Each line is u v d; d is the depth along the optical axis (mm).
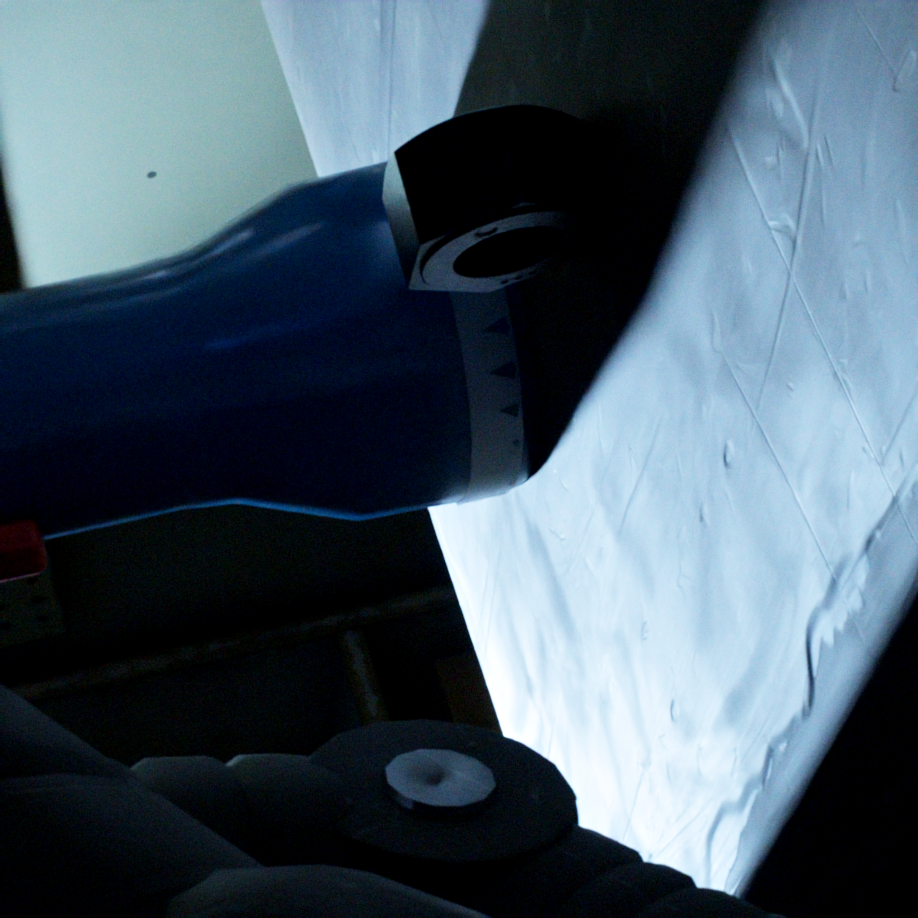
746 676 236
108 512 310
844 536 196
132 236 949
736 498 226
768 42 187
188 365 301
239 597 1295
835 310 186
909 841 256
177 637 1317
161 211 939
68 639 1275
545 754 360
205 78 870
